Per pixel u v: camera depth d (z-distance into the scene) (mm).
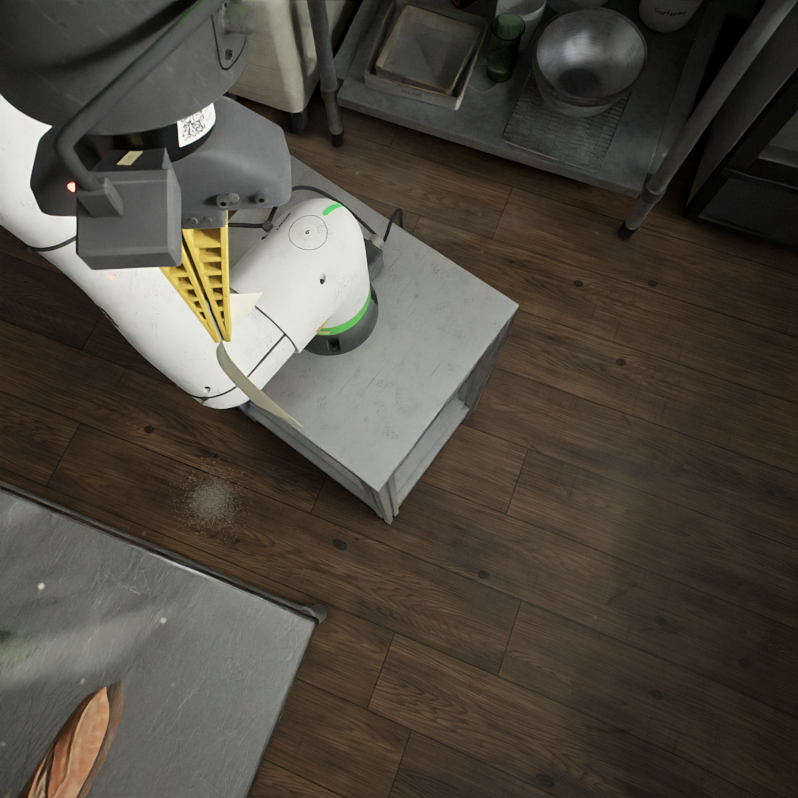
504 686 1545
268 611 752
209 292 394
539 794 1482
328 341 1026
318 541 1649
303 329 829
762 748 1500
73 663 743
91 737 695
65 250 602
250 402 1601
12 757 720
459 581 1613
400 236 1094
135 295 663
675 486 1663
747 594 1587
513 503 1662
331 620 1596
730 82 1270
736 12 1937
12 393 1784
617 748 1503
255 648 741
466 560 1626
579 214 1887
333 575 1625
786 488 1655
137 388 1778
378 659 1569
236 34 255
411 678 1555
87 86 230
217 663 738
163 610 755
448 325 1047
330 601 1608
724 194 1691
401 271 1076
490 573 1616
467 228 1886
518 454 1697
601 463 1684
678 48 1746
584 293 1818
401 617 1593
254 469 1706
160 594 760
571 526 1642
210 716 723
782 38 1554
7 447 1742
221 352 495
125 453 1728
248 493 1689
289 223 829
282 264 806
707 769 1490
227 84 260
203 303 403
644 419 1714
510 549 1631
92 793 707
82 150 293
